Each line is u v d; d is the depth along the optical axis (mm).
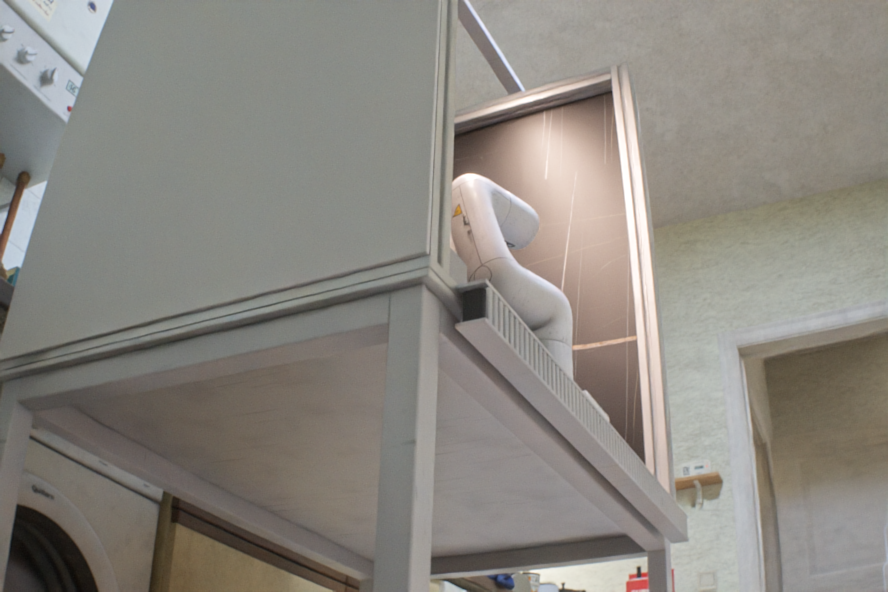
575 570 3707
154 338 936
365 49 998
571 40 3343
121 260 1019
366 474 1256
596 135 2000
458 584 2459
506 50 3405
